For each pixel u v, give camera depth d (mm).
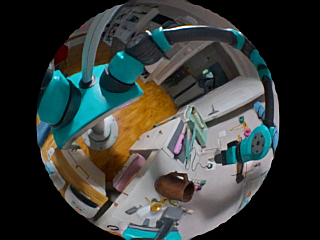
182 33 117
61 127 95
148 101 1527
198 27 74
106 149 786
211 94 1249
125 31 865
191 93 1558
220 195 195
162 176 320
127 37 1002
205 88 4071
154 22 692
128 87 293
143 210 177
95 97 216
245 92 443
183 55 1159
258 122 241
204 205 207
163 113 1680
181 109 1947
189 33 108
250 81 374
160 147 438
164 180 272
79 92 162
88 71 148
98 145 703
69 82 103
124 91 301
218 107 782
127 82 273
